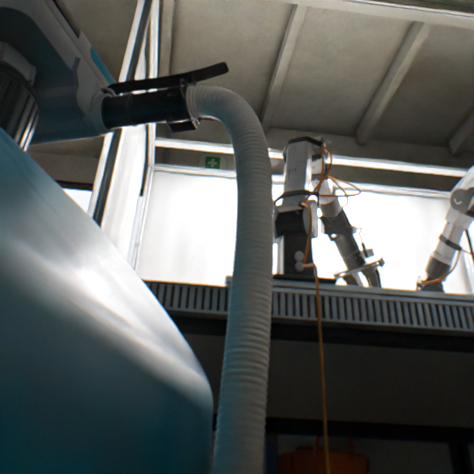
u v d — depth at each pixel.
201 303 0.877
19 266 0.114
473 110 3.129
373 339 0.915
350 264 1.418
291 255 0.996
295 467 1.871
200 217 2.102
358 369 1.208
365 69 2.902
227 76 2.969
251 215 0.373
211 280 1.944
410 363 1.162
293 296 0.906
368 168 3.146
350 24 2.659
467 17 1.546
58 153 2.885
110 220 1.370
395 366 1.182
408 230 2.199
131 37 1.308
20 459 0.105
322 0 2.304
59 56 0.439
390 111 3.170
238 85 3.024
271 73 2.942
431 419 1.620
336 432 1.641
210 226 2.078
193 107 0.459
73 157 2.899
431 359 1.135
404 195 2.308
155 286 0.881
